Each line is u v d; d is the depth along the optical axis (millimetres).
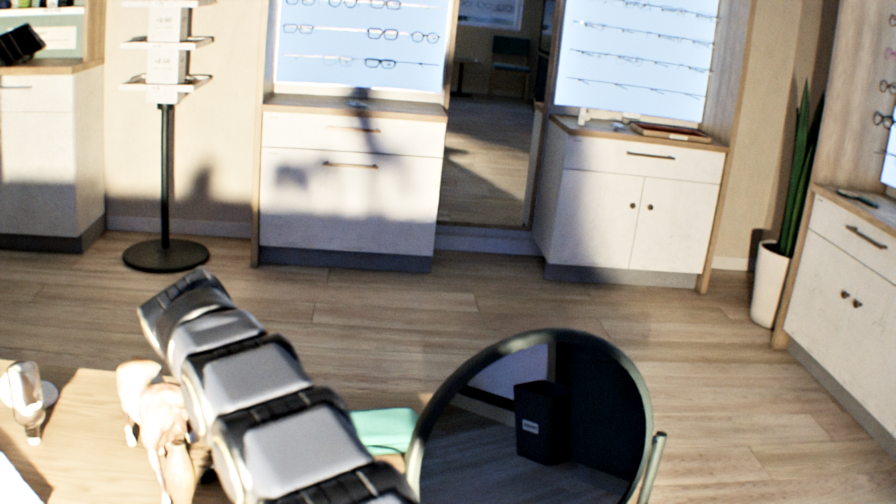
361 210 3390
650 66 3588
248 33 3438
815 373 2863
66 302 2851
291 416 332
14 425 820
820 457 2292
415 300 3255
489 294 3402
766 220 3984
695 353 3004
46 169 3146
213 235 3767
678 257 3601
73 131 3111
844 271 2630
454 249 3915
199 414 362
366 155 3303
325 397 346
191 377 361
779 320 3064
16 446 782
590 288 3591
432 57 3497
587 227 3507
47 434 817
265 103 3194
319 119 3228
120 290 3025
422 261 3557
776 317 3277
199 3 2924
